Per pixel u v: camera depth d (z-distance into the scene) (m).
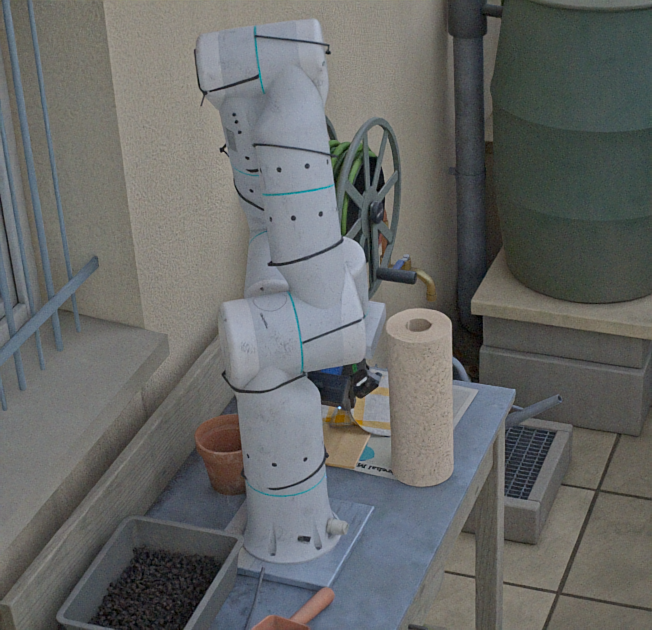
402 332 2.425
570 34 3.585
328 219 2.193
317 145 2.173
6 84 2.465
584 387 4.024
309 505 2.340
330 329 2.199
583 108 3.639
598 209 3.761
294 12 3.043
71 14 2.357
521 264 3.998
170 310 2.704
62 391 2.456
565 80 3.631
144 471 2.495
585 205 3.762
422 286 4.141
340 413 2.671
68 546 2.281
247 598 2.324
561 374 4.031
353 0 3.347
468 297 4.363
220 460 2.492
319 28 2.172
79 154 2.486
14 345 2.363
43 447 2.330
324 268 2.195
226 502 2.535
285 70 2.163
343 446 2.640
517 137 3.788
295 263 2.191
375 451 2.630
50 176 2.531
